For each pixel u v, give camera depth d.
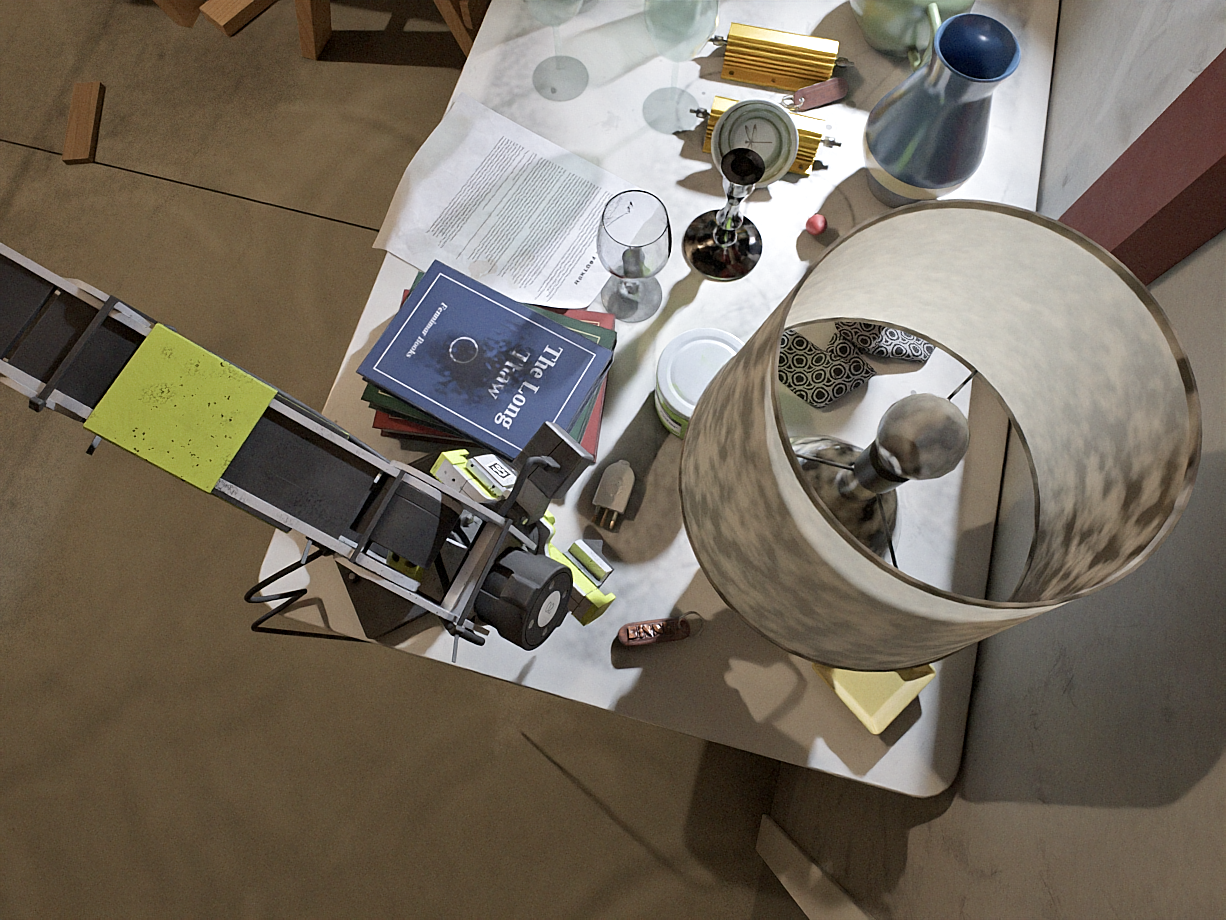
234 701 1.407
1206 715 0.431
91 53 1.820
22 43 1.828
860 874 0.876
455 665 0.720
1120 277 0.377
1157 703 0.474
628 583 0.743
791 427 0.788
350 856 1.335
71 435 1.548
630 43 0.924
